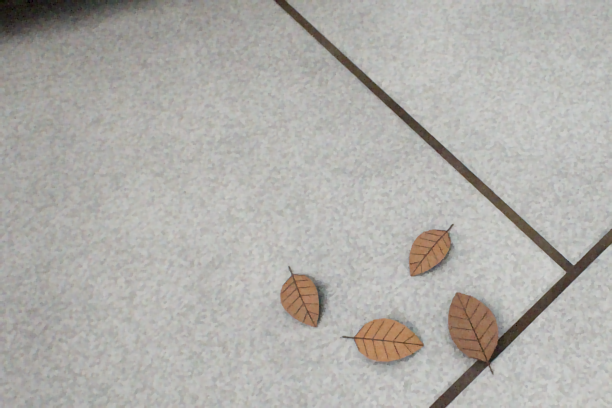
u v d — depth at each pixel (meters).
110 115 0.375
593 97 0.386
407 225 0.345
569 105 0.383
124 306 0.322
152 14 0.411
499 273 0.333
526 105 0.383
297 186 0.355
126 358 0.310
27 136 0.367
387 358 0.303
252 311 0.322
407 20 0.412
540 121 0.378
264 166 0.361
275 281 0.329
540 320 0.322
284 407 0.301
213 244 0.338
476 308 0.316
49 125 0.371
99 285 0.327
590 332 0.319
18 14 0.409
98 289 0.326
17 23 0.406
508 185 0.357
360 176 0.359
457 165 0.365
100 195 0.351
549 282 0.331
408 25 0.410
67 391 0.303
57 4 0.414
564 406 0.303
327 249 0.338
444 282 0.331
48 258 0.333
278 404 0.301
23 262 0.332
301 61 0.395
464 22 0.412
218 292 0.326
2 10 0.411
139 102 0.380
